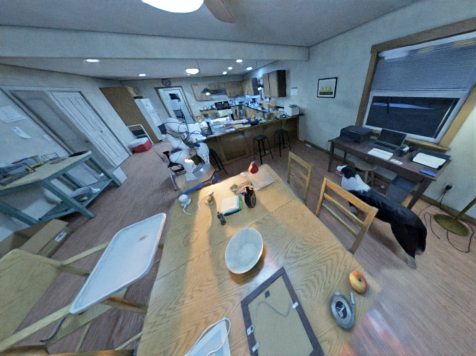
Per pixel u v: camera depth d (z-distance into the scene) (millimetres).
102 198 2395
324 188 1099
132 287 1229
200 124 4136
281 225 924
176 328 556
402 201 1687
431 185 1682
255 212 1038
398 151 1706
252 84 5465
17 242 1537
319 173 2512
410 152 1660
